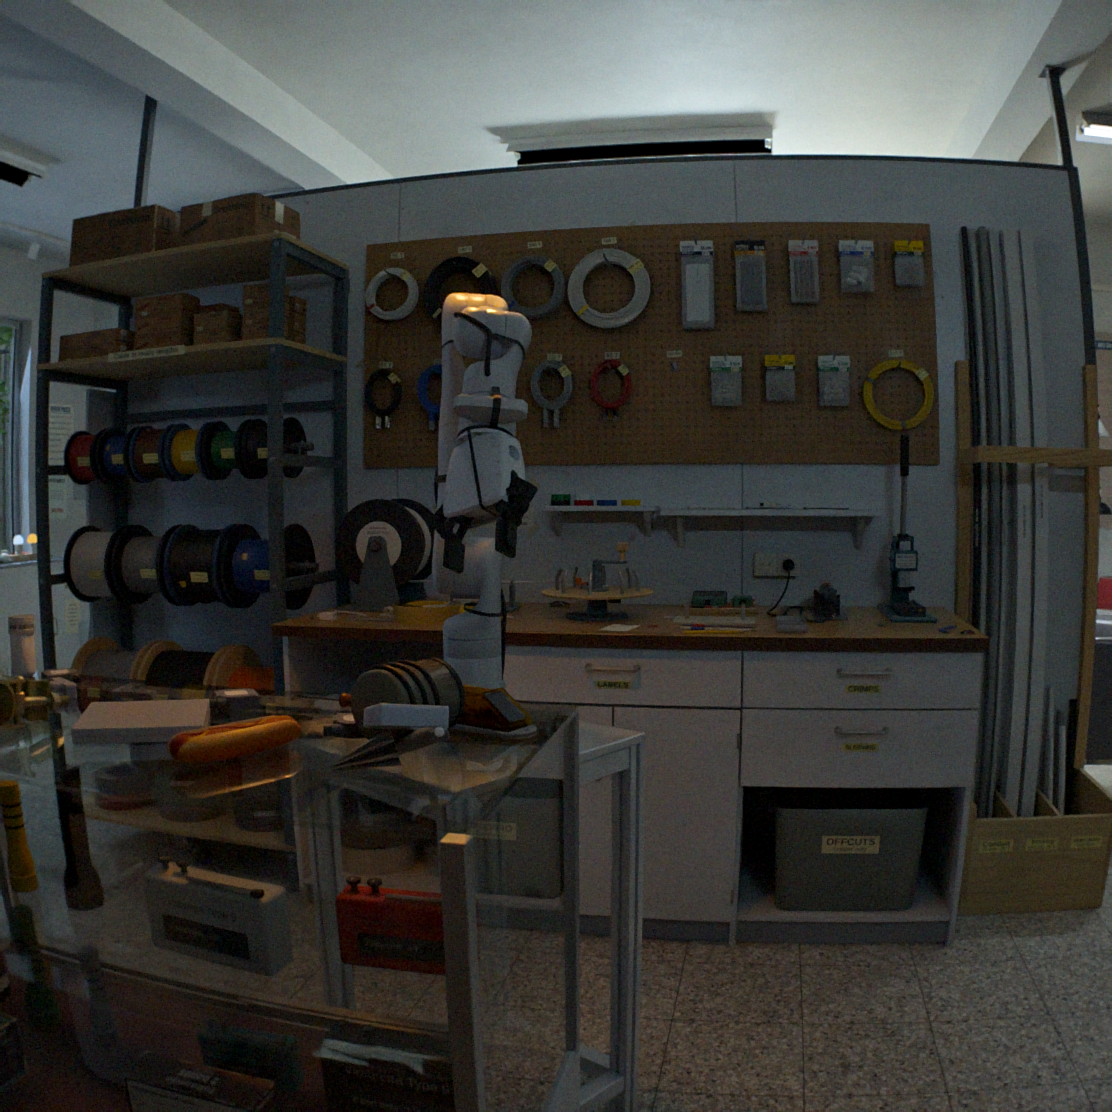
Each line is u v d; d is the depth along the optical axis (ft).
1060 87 8.674
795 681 7.576
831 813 7.713
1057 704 9.053
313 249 9.263
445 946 2.383
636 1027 5.283
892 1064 5.778
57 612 17.234
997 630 8.858
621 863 5.208
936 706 7.364
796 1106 5.403
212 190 15.481
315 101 11.965
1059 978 6.632
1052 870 7.909
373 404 10.075
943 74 10.675
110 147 12.740
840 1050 6.048
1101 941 7.141
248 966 3.047
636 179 9.547
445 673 3.300
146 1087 2.884
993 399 8.780
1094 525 8.735
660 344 9.543
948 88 11.103
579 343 9.700
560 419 9.789
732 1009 6.777
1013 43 8.946
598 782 7.943
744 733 7.682
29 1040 3.521
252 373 10.515
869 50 10.243
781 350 9.315
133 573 9.582
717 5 9.394
